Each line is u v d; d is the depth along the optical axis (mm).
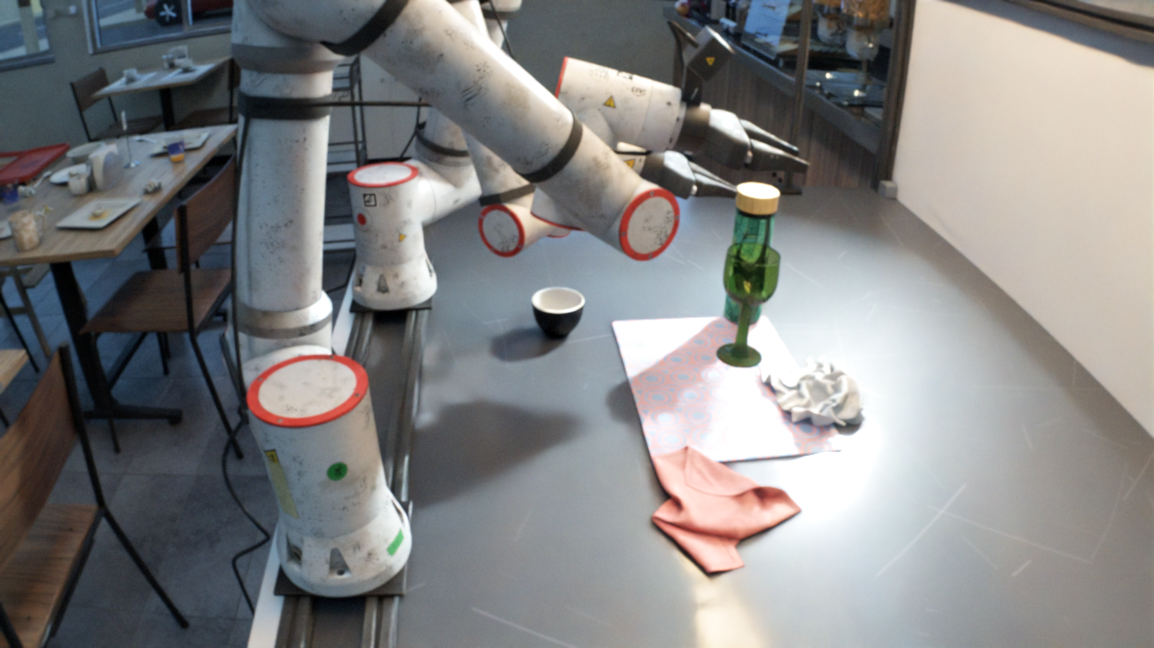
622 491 923
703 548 830
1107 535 812
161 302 2102
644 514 888
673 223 791
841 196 1864
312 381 682
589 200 729
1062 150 1191
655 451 985
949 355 1204
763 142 881
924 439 1007
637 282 1412
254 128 647
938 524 858
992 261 1462
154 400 2406
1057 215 1229
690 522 851
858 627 730
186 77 3781
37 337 2562
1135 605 706
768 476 947
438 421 1038
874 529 857
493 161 1021
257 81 628
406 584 783
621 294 1370
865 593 770
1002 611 727
